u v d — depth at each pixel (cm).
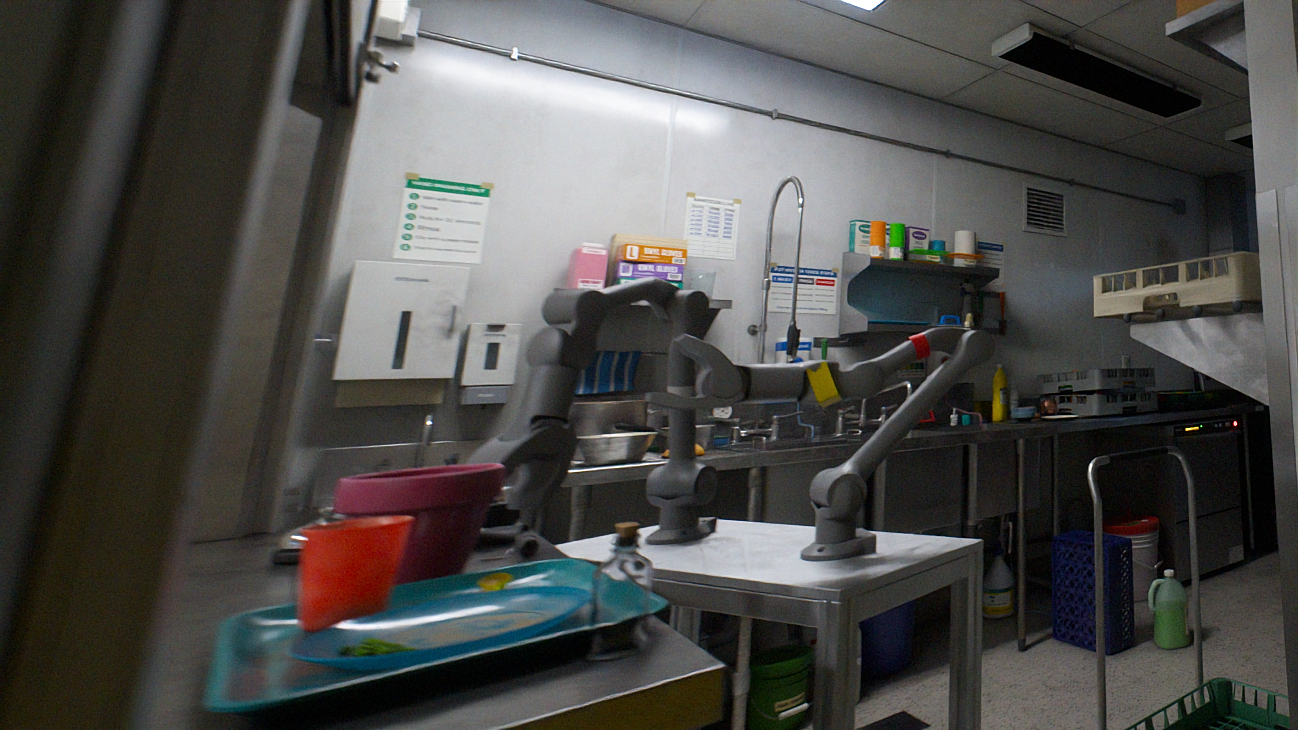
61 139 28.8
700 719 53.8
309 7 102.8
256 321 120.0
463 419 237.2
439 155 243.0
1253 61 157.2
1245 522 455.6
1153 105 389.1
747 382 116.3
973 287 385.3
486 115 253.6
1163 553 387.5
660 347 280.8
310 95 128.5
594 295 121.1
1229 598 361.7
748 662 226.8
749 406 298.0
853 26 308.7
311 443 212.7
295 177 125.7
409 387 224.9
